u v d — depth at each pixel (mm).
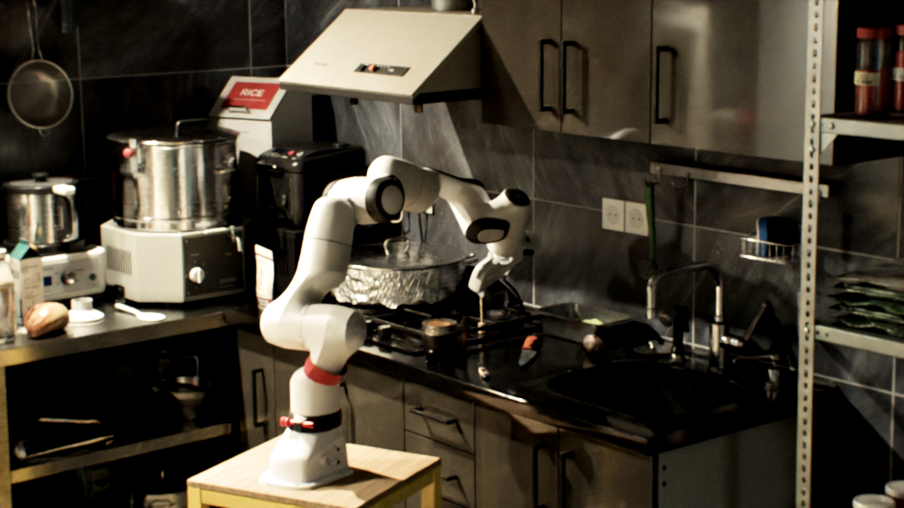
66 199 4802
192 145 4872
